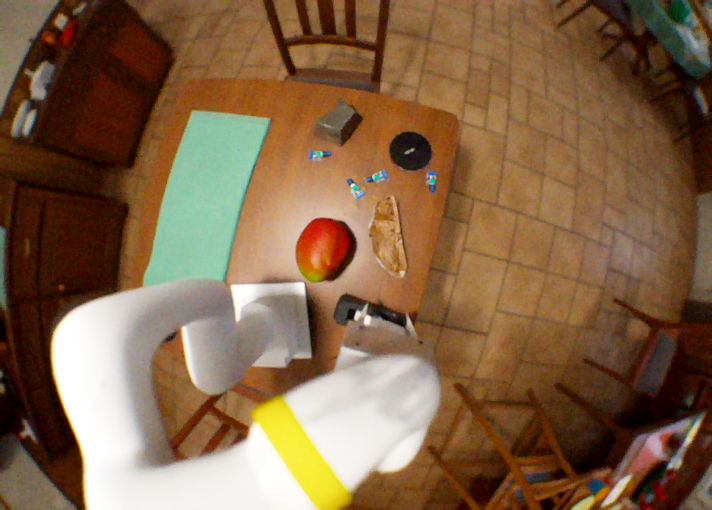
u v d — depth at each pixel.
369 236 0.568
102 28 0.645
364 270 0.578
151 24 1.350
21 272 0.589
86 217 0.993
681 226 1.232
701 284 1.098
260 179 0.582
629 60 1.218
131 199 1.366
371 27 1.300
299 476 0.106
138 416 0.124
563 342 1.294
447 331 1.316
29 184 0.712
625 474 0.549
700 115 0.778
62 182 1.024
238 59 1.329
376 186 0.574
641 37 0.939
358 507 1.346
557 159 1.278
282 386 0.588
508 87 1.280
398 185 0.572
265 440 0.121
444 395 1.322
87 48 0.630
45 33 0.421
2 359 0.498
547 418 1.302
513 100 1.281
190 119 0.578
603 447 1.284
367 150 0.573
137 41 0.926
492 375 1.312
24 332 0.587
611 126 1.253
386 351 0.314
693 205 1.216
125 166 1.250
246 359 0.363
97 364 0.106
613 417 1.280
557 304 1.292
